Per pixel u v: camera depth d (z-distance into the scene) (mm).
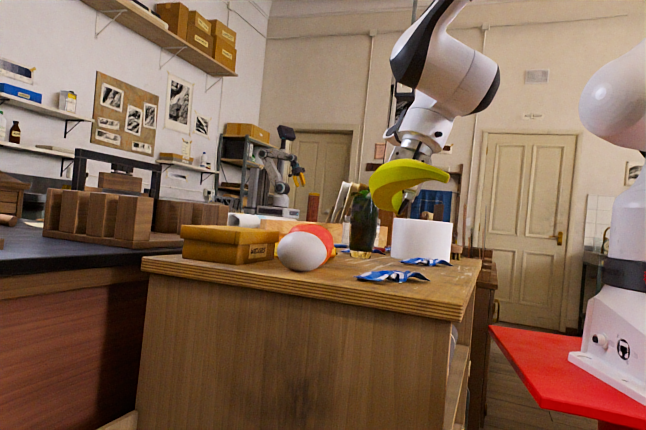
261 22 6317
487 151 5407
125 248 826
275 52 6411
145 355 730
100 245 838
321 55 6174
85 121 3646
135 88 4266
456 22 5592
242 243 729
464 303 604
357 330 615
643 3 4975
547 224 5164
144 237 848
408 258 1167
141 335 873
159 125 4617
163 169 4723
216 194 5553
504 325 5085
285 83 6339
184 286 711
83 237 862
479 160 5430
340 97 6056
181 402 703
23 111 3340
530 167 5245
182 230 751
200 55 4674
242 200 5448
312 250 694
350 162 5953
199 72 5142
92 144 3893
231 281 675
